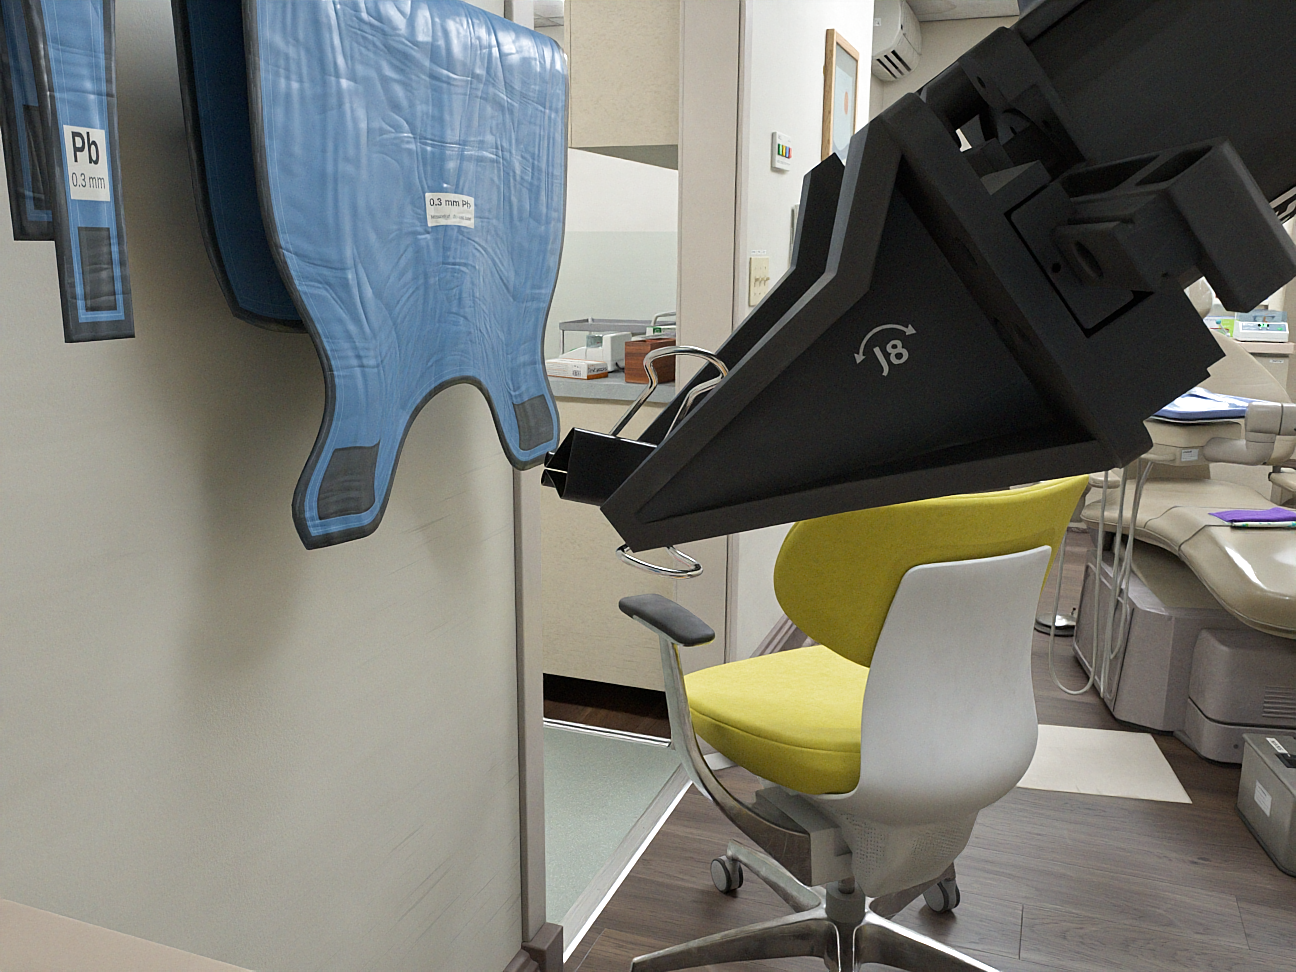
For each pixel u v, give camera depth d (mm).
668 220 6053
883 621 1426
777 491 186
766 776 1573
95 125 700
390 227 1002
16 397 782
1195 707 2736
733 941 1756
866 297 176
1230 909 2083
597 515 2783
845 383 180
